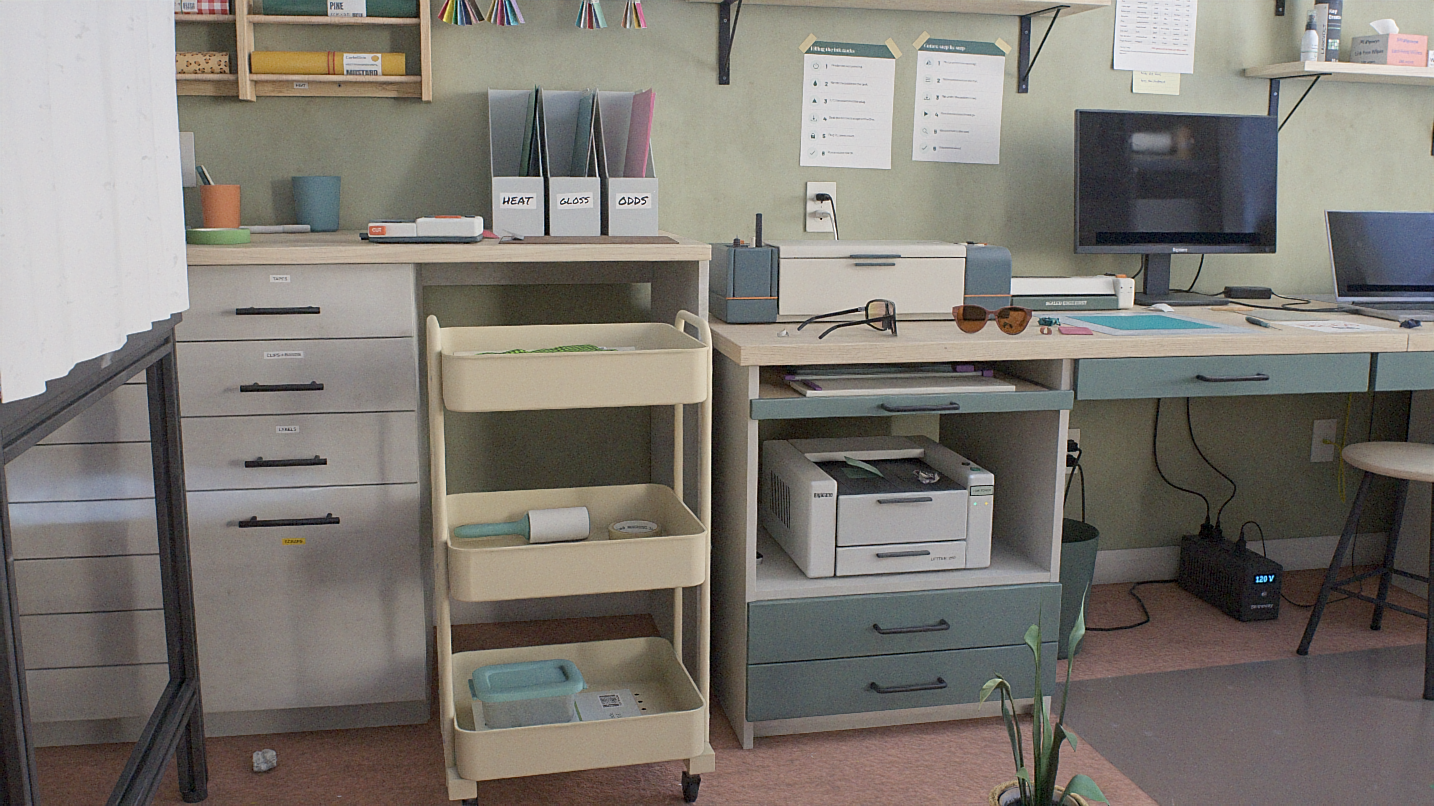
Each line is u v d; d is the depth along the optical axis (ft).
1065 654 8.784
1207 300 9.274
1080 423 10.202
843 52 9.286
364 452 7.153
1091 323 8.072
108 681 7.081
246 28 8.147
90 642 7.024
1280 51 9.996
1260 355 7.579
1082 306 8.823
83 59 4.362
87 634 7.013
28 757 3.906
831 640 7.324
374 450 7.163
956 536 7.550
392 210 8.840
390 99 8.707
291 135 8.616
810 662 7.322
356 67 8.330
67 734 7.271
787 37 9.186
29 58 3.803
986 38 9.487
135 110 5.083
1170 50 9.796
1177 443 10.416
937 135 9.539
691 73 9.092
